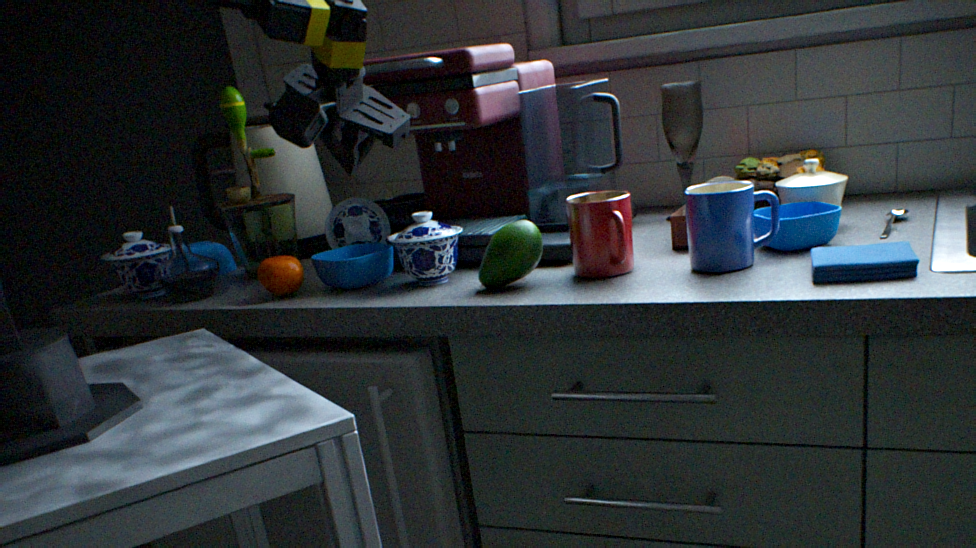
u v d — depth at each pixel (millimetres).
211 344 1135
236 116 1349
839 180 1248
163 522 774
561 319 1094
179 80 1993
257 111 1673
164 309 1312
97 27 2014
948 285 966
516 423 1223
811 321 989
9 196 2301
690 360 1099
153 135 2074
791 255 1172
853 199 1468
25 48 2104
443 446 1273
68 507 728
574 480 1226
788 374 1063
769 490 1130
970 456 1026
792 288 1028
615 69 1563
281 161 1507
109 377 1050
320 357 1249
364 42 1009
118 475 770
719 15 1524
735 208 1096
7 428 850
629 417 1159
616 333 1076
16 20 2082
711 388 1104
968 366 989
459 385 1232
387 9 1655
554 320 1098
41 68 2110
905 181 1464
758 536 1161
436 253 1225
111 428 884
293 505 1375
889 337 1006
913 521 1080
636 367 1128
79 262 2306
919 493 1064
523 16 1577
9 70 2145
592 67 1575
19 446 838
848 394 1047
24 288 2411
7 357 840
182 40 1951
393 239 1258
